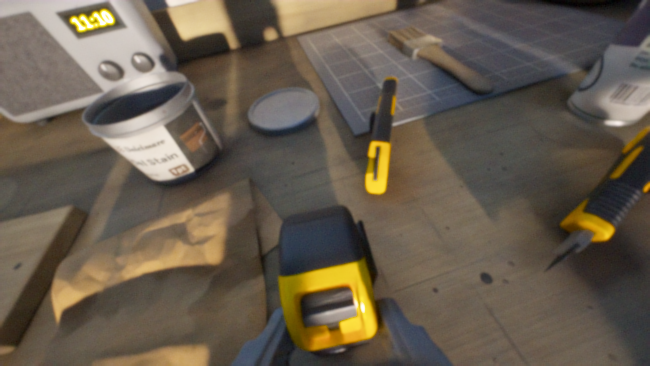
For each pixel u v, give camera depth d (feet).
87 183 0.894
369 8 1.710
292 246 0.361
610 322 0.440
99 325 0.535
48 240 0.658
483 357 0.430
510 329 0.452
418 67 1.132
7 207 0.862
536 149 0.730
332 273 0.331
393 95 0.789
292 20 1.626
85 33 1.033
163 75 0.818
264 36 1.647
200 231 0.618
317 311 0.327
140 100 0.843
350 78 1.145
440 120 0.876
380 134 0.653
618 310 0.450
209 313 0.509
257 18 1.560
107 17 1.023
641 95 0.675
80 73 1.118
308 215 0.415
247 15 1.533
